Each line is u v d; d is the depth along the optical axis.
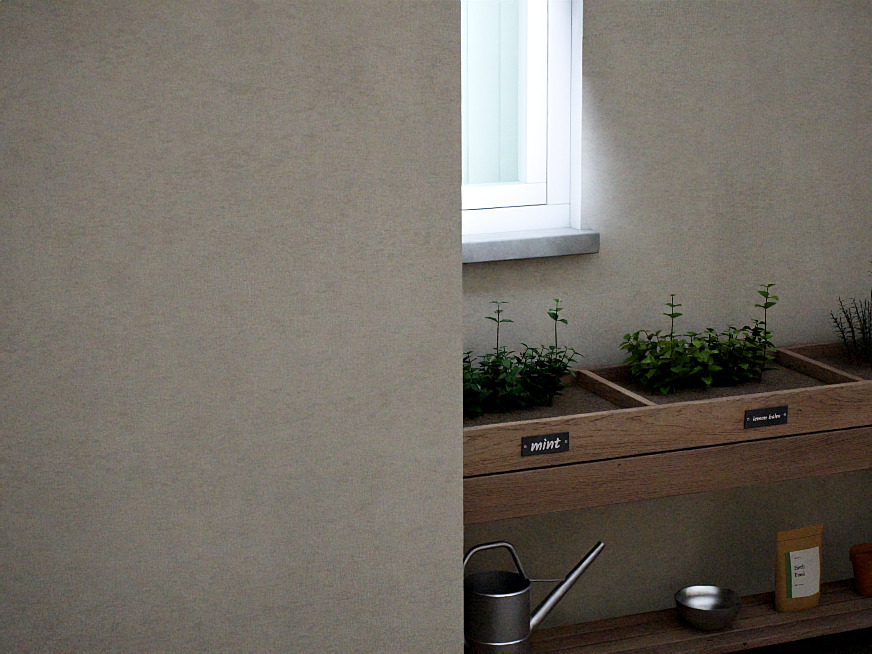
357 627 2.999
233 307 2.806
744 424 3.753
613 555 4.170
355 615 2.993
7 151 2.627
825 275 4.239
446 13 2.843
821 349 4.216
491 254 3.854
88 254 2.703
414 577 3.021
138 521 2.816
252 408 2.851
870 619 4.068
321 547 2.945
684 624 4.044
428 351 2.948
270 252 2.811
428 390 2.962
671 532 4.218
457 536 3.037
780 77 4.086
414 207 2.888
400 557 3.003
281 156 2.787
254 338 2.829
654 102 3.976
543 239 3.894
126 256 2.725
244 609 2.915
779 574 4.098
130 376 2.765
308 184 2.813
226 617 2.905
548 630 4.014
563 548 4.115
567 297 3.990
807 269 4.217
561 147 3.967
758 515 4.303
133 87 2.679
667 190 4.033
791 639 3.993
